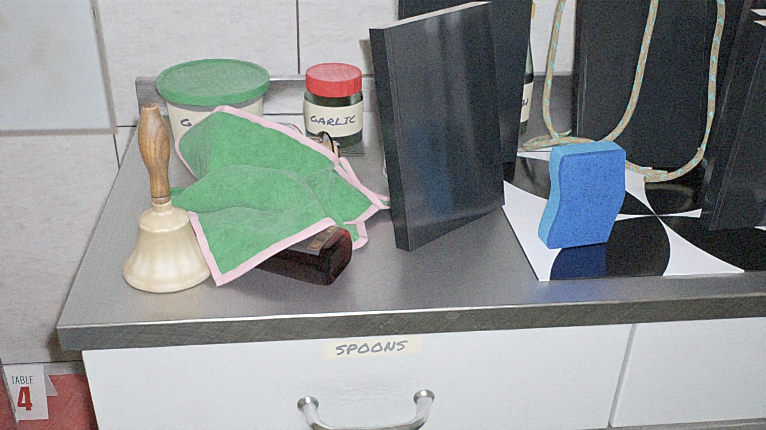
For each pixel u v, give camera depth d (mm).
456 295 672
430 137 711
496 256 728
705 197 776
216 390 690
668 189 851
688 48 861
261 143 776
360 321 652
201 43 970
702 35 861
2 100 978
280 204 716
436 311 655
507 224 781
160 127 621
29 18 930
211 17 955
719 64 909
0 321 1149
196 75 887
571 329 700
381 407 723
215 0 945
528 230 766
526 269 710
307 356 682
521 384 728
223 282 672
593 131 872
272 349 673
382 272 700
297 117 1007
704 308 687
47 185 1046
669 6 854
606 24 856
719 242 756
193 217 706
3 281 1115
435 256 725
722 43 900
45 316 1154
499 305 662
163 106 992
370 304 657
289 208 704
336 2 962
